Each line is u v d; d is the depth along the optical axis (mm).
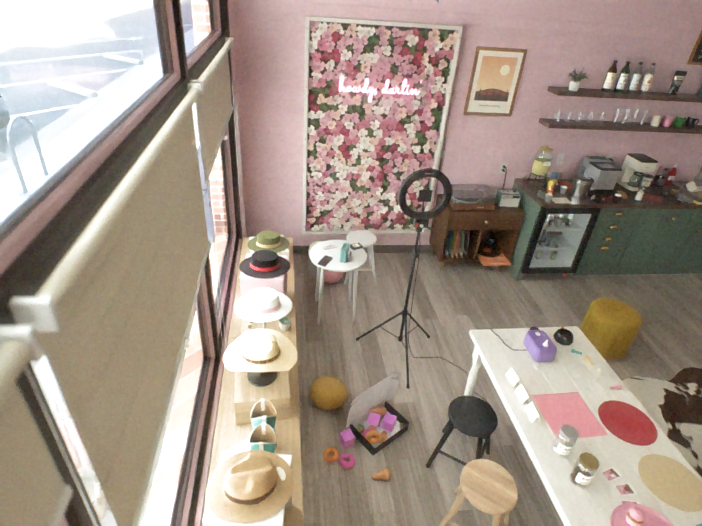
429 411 3252
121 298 1136
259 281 3147
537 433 2249
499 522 2420
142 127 1377
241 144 4227
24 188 5673
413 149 4436
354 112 4173
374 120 4235
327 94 4057
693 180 4968
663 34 4135
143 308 1308
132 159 1272
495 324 4132
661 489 2029
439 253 4716
